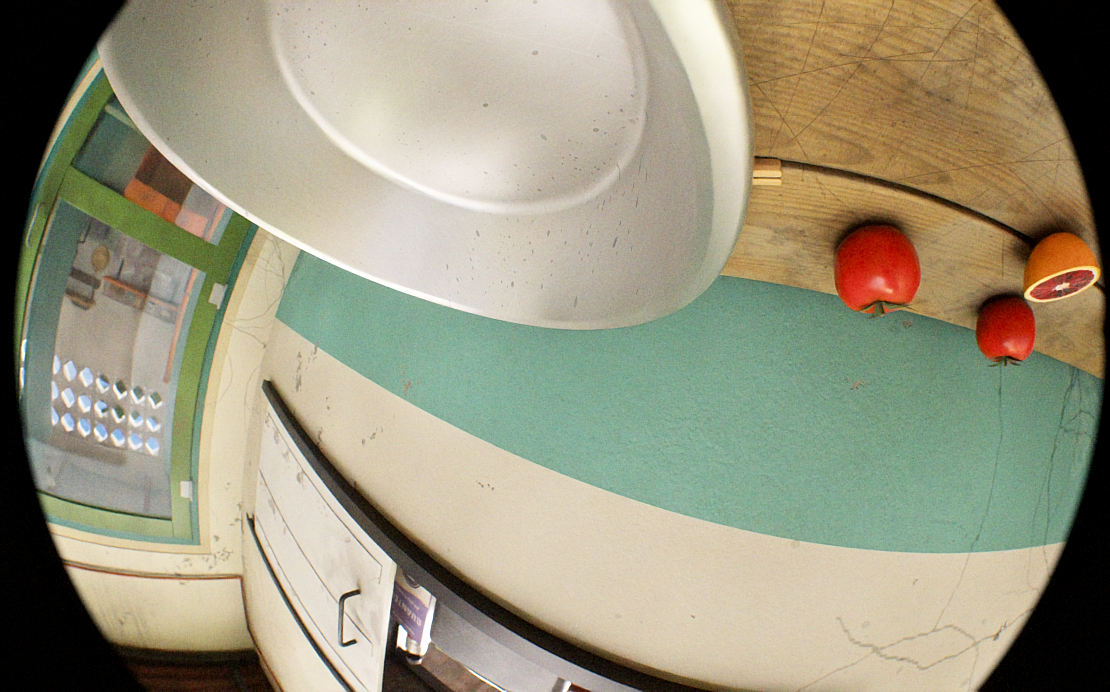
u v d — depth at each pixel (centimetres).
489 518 32.5
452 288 28.6
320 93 14.8
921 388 17.4
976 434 12.3
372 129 19.1
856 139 9.2
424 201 27.3
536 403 34.4
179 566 39.7
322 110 16.7
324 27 9.3
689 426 27.3
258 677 43.6
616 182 18.9
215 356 67.7
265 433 64.7
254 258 76.9
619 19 8.8
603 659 22.3
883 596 12.8
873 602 13.1
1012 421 9.1
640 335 31.9
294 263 91.6
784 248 20.3
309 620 38.7
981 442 11.6
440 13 9.5
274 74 11.3
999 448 9.7
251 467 71.4
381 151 22.0
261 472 61.9
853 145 9.7
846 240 14.4
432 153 21.4
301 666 39.2
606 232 19.9
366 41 10.8
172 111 5.5
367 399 47.5
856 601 14.2
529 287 26.0
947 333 16.7
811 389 23.2
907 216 10.9
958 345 15.7
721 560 22.0
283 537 49.3
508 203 26.7
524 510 31.2
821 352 23.6
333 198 22.5
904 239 11.1
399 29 10.3
